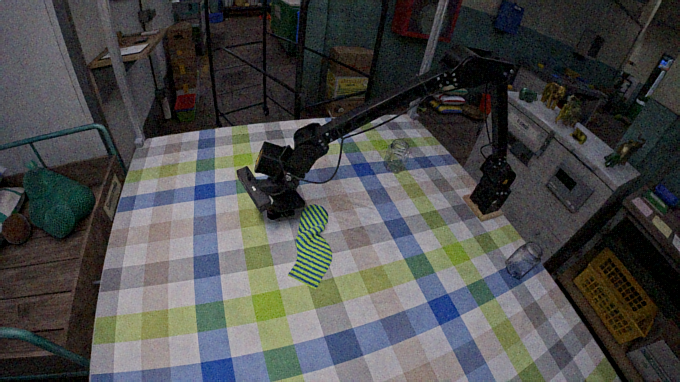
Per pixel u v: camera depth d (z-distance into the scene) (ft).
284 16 12.070
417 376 1.588
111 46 2.100
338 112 8.390
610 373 1.522
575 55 10.911
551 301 2.061
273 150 2.038
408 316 1.911
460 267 2.274
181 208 2.361
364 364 1.630
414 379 1.572
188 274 1.917
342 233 2.409
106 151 3.927
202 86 9.481
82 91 3.090
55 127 3.213
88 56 3.021
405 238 2.448
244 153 3.040
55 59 2.603
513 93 5.099
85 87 3.076
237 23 18.318
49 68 2.632
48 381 2.448
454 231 2.576
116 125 4.122
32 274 2.153
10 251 2.247
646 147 3.566
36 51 2.394
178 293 1.792
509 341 1.784
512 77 10.739
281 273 2.056
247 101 8.828
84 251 2.079
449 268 2.257
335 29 7.195
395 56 8.434
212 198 2.502
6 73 2.328
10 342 1.597
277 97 9.237
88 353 1.707
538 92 9.762
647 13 10.131
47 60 2.550
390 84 9.195
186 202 2.421
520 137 4.847
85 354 1.661
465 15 7.919
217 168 2.809
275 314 1.814
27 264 2.213
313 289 1.995
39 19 2.170
